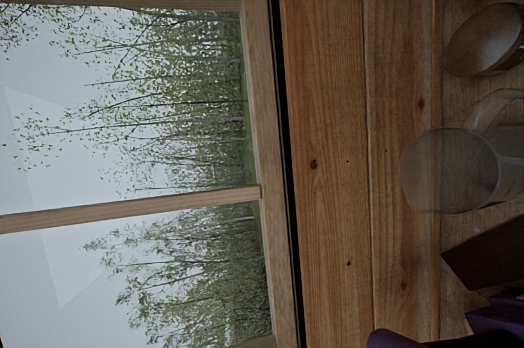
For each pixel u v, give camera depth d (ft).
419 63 1.148
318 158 1.088
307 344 1.248
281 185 1.160
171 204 1.092
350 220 1.167
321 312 1.195
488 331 0.748
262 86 1.081
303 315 1.246
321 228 1.136
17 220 0.964
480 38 0.846
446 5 1.103
